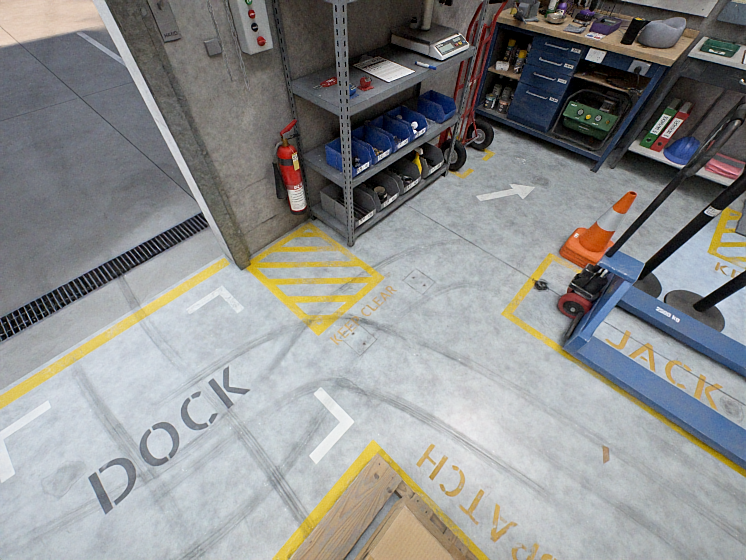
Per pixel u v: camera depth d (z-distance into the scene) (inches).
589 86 119.83
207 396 64.89
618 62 94.00
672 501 55.52
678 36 87.86
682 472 58.19
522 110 119.10
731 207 103.52
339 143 77.89
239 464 57.78
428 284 82.83
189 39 51.02
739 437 58.82
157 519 52.84
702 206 103.58
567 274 85.61
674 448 60.56
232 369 68.36
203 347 71.28
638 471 58.17
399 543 29.66
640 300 76.87
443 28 79.50
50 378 66.56
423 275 84.59
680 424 61.36
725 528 53.38
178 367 68.43
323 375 67.91
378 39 78.80
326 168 77.45
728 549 51.75
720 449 58.57
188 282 81.92
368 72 70.36
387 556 29.09
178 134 55.08
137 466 57.33
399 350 71.63
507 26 107.18
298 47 64.95
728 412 64.71
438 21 90.98
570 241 86.92
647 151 107.05
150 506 53.87
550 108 112.47
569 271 86.24
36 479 55.90
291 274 84.05
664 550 51.54
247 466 57.62
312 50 67.56
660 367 70.25
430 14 75.41
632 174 113.57
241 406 63.83
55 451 58.54
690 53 86.78
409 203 102.05
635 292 78.28
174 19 48.14
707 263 88.80
